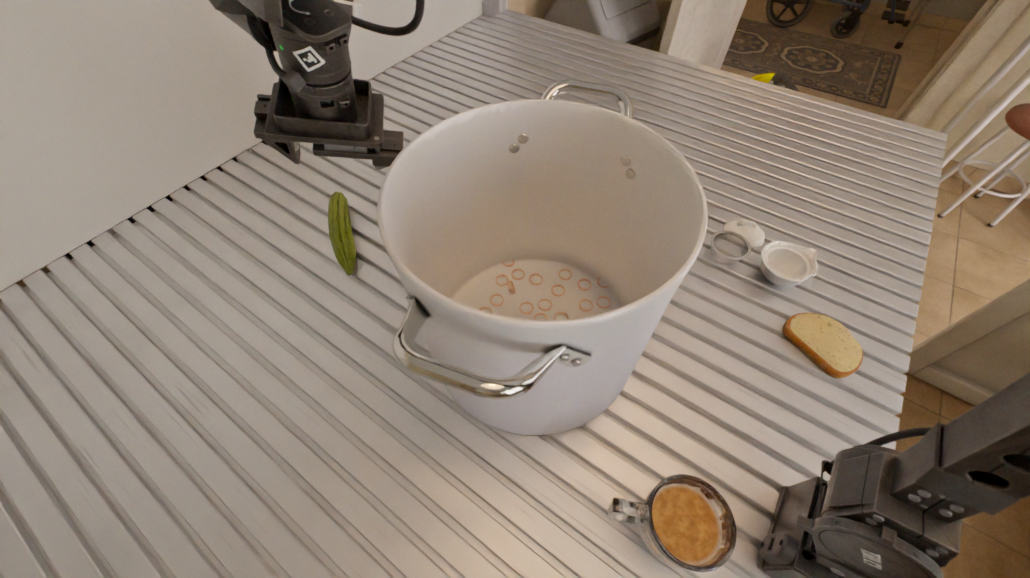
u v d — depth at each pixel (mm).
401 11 996
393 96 967
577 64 1044
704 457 492
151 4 633
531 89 980
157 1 637
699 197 359
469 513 460
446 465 489
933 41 2943
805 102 933
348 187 784
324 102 372
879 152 825
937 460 246
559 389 385
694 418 519
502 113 451
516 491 483
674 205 411
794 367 558
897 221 719
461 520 456
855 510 297
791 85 1744
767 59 2809
